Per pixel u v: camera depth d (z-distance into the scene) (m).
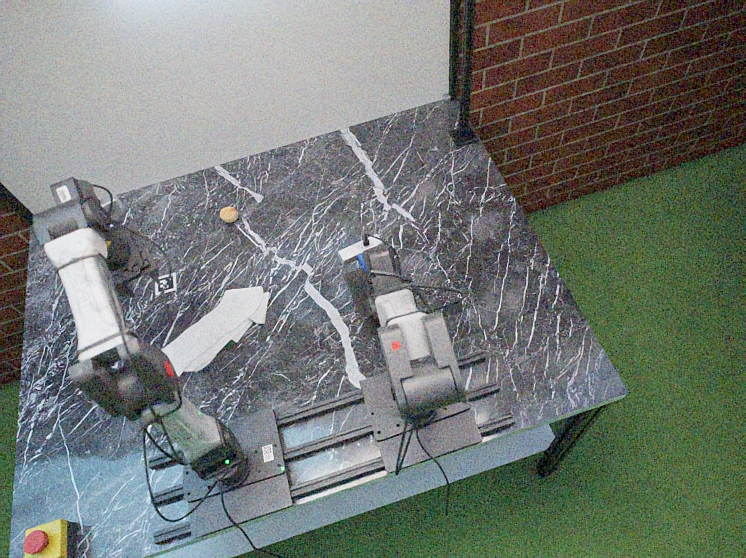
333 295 1.275
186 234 1.420
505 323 1.191
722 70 1.955
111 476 1.106
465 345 1.174
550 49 1.630
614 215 2.287
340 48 1.353
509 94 1.729
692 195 2.298
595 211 2.308
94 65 1.209
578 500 1.732
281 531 1.560
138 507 1.068
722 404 1.840
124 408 0.739
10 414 2.103
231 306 1.275
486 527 1.720
